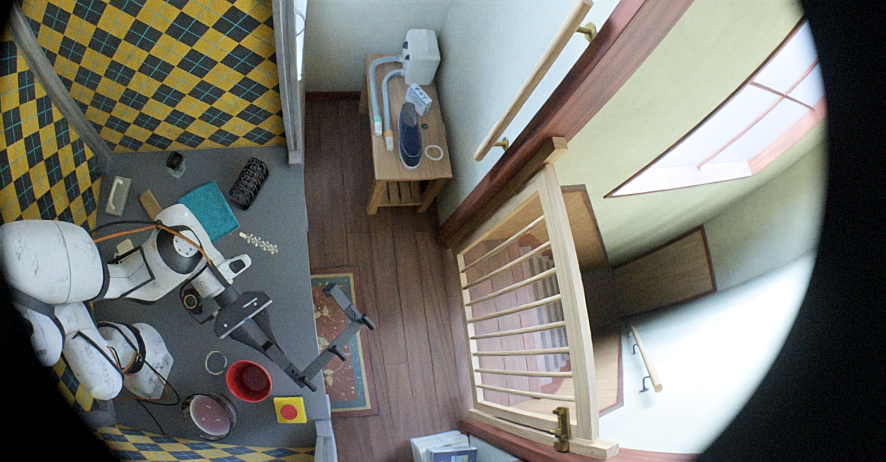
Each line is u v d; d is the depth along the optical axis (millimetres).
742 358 743
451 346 1560
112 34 580
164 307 802
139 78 717
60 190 663
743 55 664
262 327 667
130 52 641
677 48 648
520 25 1002
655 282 4036
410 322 1585
